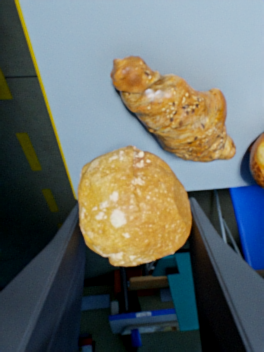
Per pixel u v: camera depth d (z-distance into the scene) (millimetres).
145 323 1643
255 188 477
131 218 95
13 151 1381
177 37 200
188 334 3167
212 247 96
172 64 218
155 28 193
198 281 110
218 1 183
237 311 74
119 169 101
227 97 252
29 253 2544
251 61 223
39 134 1302
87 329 3172
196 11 187
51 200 1806
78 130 267
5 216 1922
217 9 187
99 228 99
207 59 218
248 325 71
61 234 106
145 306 3326
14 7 847
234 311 75
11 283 86
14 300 80
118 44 200
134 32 194
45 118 1225
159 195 98
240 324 71
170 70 222
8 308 78
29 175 1559
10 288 84
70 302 104
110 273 3360
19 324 74
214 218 2315
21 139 1316
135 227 96
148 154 109
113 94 236
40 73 213
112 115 256
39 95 1121
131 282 1982
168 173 107
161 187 99
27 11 176
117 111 252
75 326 110
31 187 1659
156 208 97
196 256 111
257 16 194
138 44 202
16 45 943
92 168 106
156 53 209
